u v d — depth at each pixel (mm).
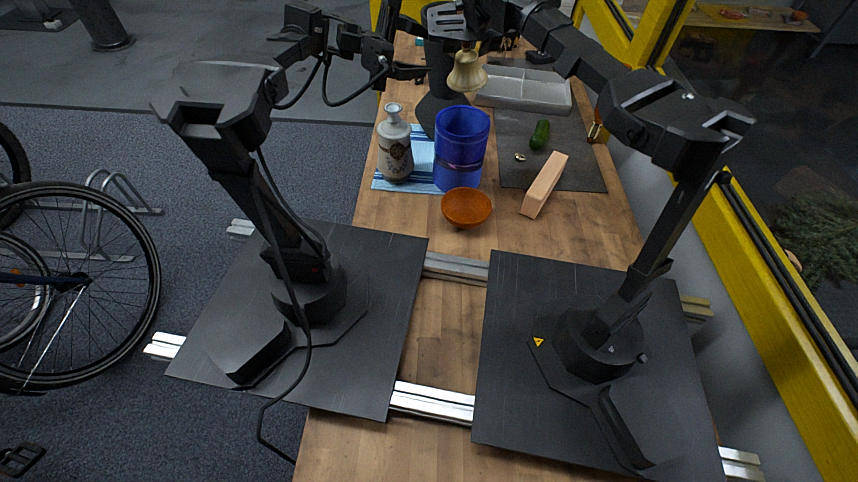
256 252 791
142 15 3416
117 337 1546
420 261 790
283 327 633
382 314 711
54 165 2165
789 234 1955
